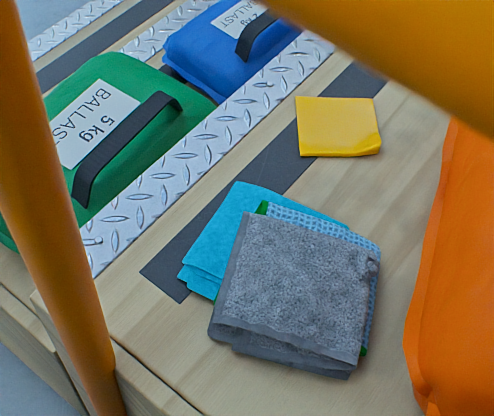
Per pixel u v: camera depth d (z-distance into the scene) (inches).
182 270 22.04
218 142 25.38
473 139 22.37
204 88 34.33
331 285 20.66
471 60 3.15
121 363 20.38
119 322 20.97
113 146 26.59
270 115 26.51
